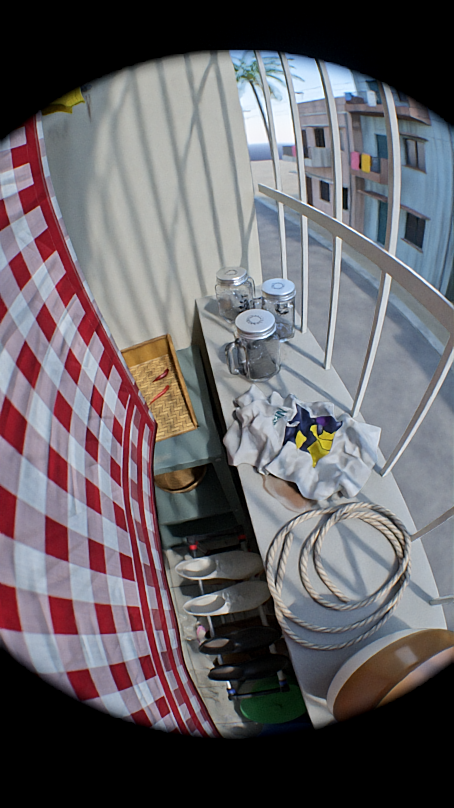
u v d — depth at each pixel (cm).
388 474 42.7
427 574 30.2
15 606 8.1
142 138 44.2
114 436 34.9
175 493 100.0
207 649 56.1
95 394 31.7
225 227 68.1
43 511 15.4
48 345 22.5
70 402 25.1
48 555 13.8
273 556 36.7
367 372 42.0
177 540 123.7
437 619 24.2
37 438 17.7
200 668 86.0
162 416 74.9
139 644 18.5
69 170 44.2
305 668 24.7
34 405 18.4
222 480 75.8
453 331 20.7
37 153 15.3
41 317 21.7
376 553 34.8
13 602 8.2
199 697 21.0
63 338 25.8
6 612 7.1
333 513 40.0
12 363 16.2
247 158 54.0
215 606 66.2
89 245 61.8
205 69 29.9
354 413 49.8
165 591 31.8
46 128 30.7
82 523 20.2
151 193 56.5
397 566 32.6
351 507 38.8
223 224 67.3
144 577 27.6
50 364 22.4
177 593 114.3
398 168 19.0
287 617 30.9
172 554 128.0
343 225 33.4
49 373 22.0
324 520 39.8
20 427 15.8
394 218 23.8
